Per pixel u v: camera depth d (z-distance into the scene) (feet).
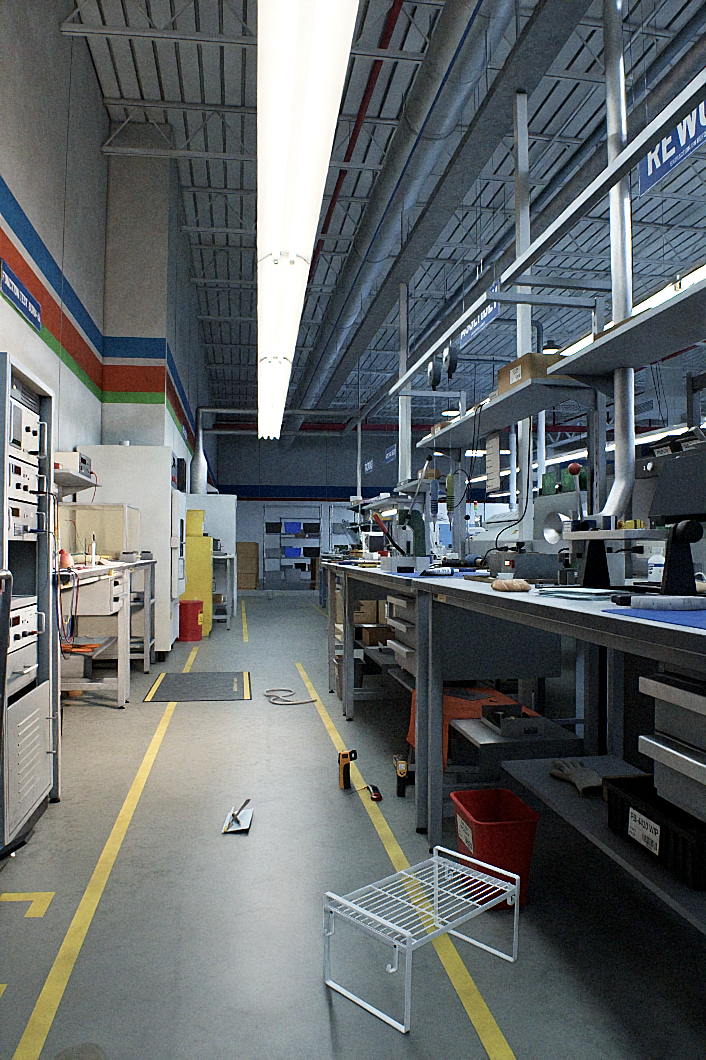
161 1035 4.765
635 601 4.084
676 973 5.460
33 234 16.214
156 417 25.146
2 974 5.415
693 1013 4.952
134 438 25.026
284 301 17.069
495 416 10.888
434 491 11.082
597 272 39.011
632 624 3.497
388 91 23.537
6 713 7.280
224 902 6.690
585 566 5.485
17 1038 4.673
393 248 36.481
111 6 19.448
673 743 3.414
